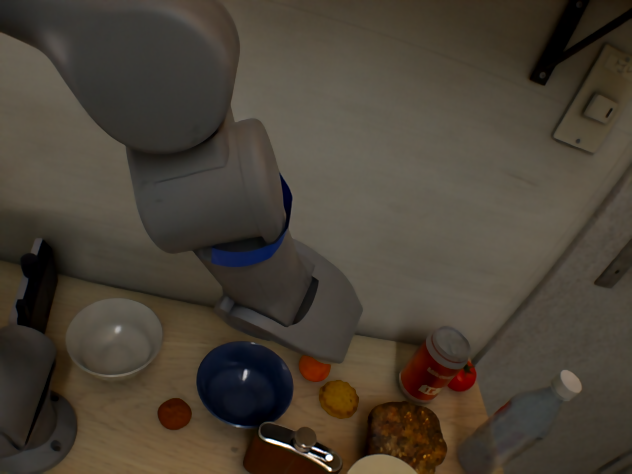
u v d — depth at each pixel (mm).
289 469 422
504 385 789
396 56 397
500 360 709
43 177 490
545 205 507
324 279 357
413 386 574
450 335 555
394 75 409
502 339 665
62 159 474
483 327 665
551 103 419
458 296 617
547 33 372
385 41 387
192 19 143
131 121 163
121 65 147
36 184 496
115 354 512
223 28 167
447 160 471
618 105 408
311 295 356
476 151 462
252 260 242
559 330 676
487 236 542
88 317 499
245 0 365
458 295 616
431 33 380
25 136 452
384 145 461
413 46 389
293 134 454
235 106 434
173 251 222
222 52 153
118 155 471
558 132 435
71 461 407
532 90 412
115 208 521
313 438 395
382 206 514
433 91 419
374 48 392
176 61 149
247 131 201
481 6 361
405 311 639
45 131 449
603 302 630
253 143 197
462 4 361
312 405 550
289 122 445
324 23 378
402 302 626
